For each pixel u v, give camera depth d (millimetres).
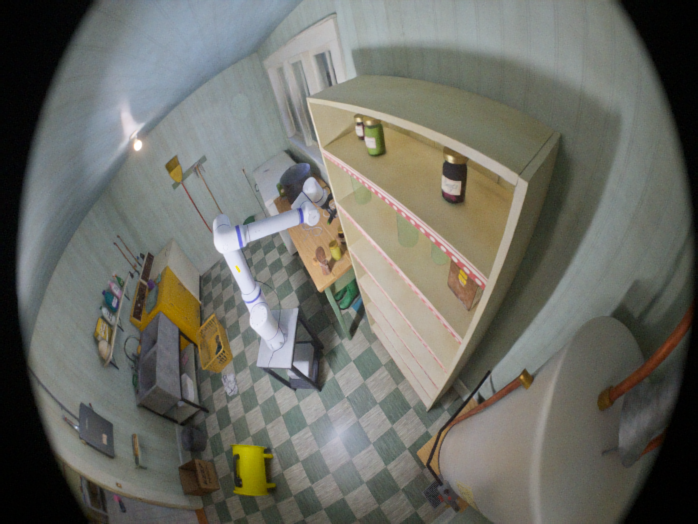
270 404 1962
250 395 2047
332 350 2191
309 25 980
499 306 775
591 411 159
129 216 2067
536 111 352
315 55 1358
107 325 1123
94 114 209
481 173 609
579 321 433
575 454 139
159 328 1749
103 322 1066
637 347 138
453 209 544
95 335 903
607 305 307
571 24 120
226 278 3222
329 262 1648
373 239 944
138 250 2326
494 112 383
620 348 171
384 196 661
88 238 1089
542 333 626
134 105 560
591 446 124
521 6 206
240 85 2404
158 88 710
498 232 467
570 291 452
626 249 211
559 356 269
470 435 619
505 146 292
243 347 2419
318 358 2028
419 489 1280
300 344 2024
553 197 418
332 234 1822
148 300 1899
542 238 509
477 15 326
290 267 2999
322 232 1866
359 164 776
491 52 369
